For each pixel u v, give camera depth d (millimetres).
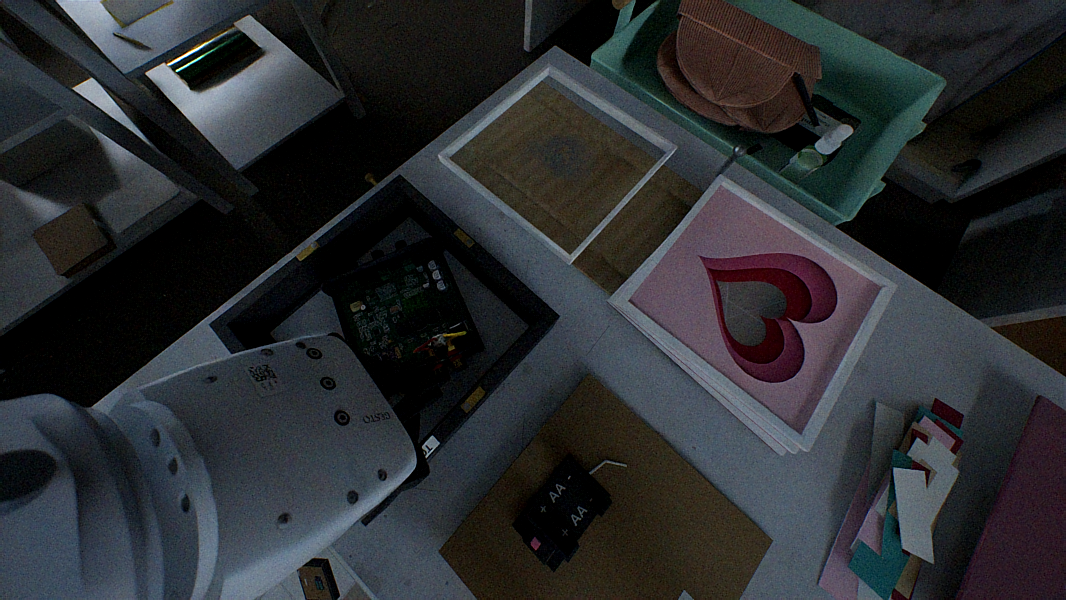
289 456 140
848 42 537
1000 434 319
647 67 612
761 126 516
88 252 1086
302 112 1318
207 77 1372
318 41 1144
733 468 308
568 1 1559
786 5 557
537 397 328
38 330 1151
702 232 359
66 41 767
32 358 1120
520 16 1681
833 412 325
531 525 284
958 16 596
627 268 361
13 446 79
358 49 1601
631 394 329
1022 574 271
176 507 107
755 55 524
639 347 344
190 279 1215
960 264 1189
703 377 311
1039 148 1067
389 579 280
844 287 339
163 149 1404
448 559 279
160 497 111
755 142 557
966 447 315
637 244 379
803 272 351
